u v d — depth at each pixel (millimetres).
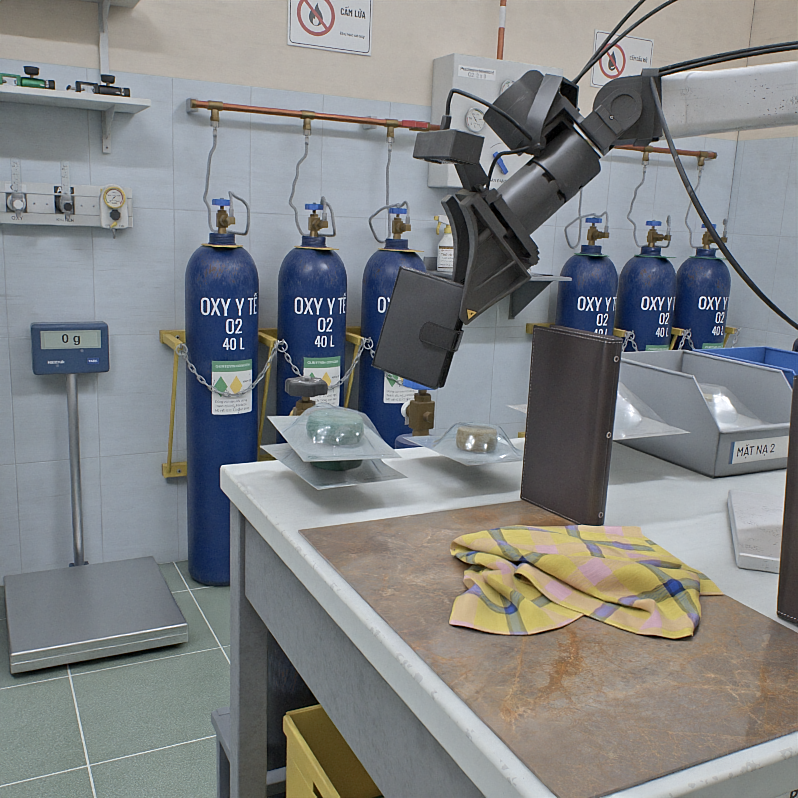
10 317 2549
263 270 2868
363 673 720
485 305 849
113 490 2798
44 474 2689
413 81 2968
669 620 671
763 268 3614
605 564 709
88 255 2610
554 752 505
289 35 2740
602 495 874
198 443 2663
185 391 2836
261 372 2668
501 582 698
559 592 711
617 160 3432
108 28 2504
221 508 2696
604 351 839
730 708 560
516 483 1030
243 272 2574
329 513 898
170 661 2298
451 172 2941
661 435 1163
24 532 2699
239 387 2636
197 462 2678
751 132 3630
